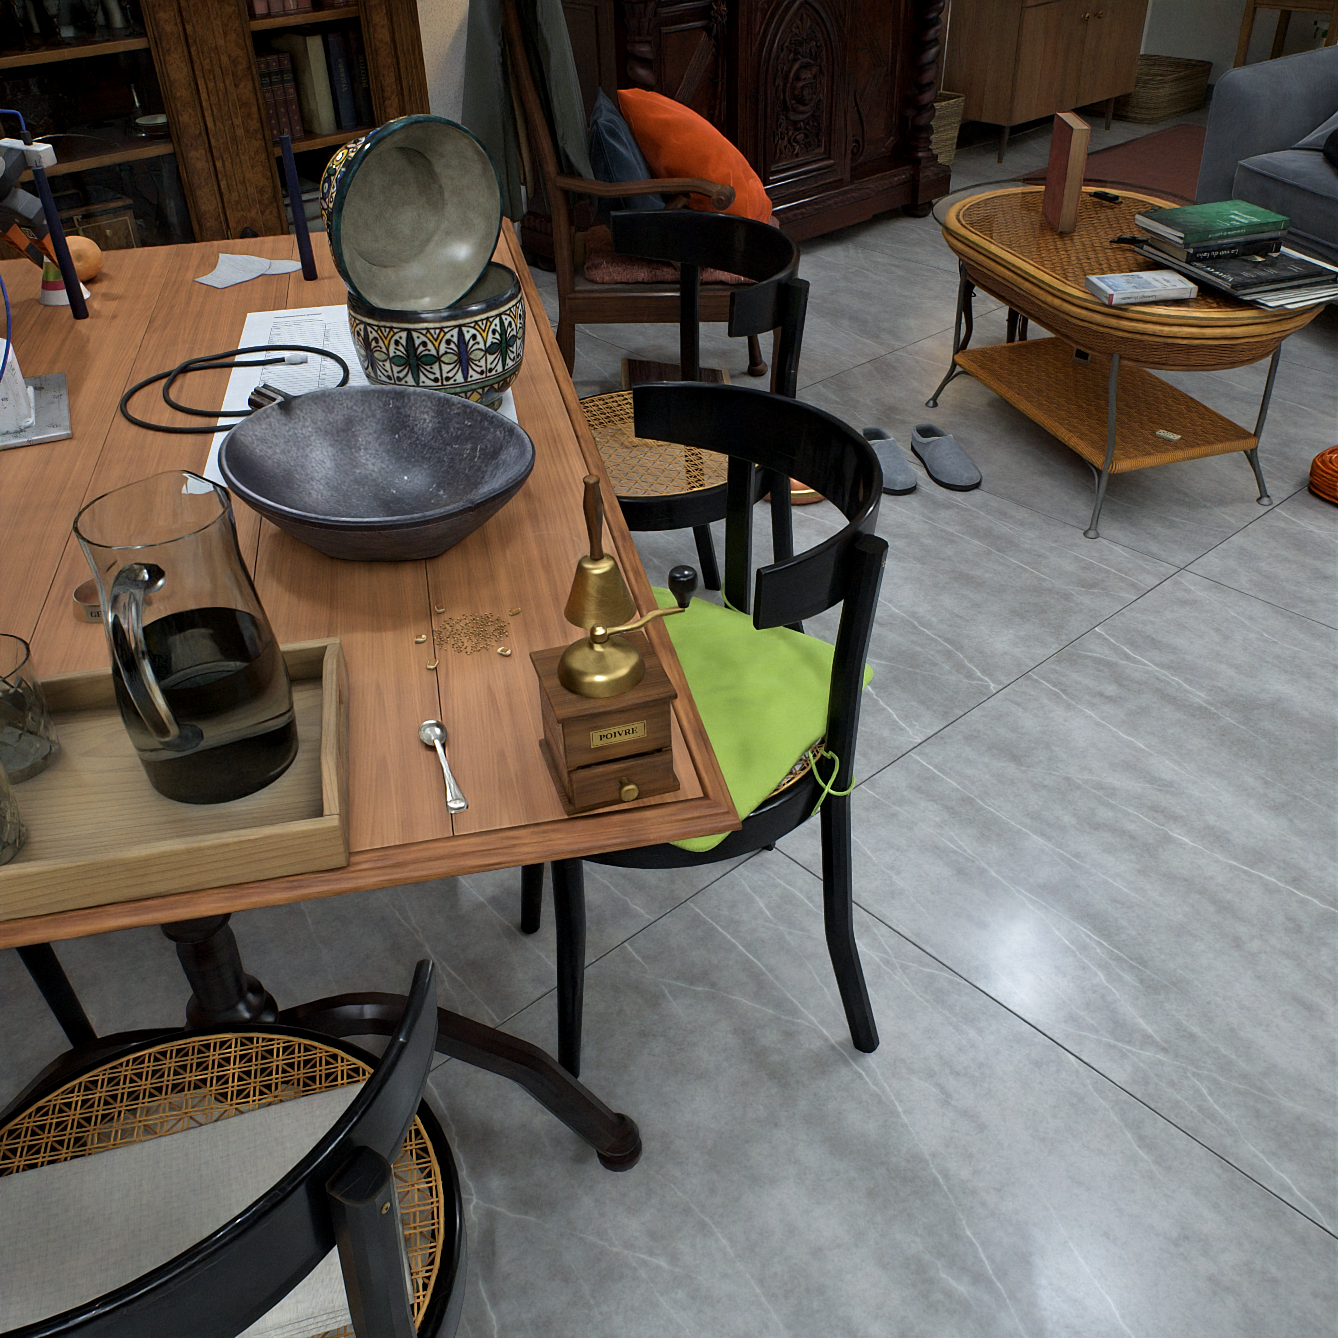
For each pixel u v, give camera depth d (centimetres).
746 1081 161.6
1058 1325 135.0
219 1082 109.4
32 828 90.0
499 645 108.8
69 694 100.5
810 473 147.9
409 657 107.8
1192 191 486.4
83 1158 102.5
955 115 516.4
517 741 97.8
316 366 163.2
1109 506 283.4
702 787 92.7
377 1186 68.2
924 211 468.9
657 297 287.4
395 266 146.8
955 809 202.5
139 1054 111.8
